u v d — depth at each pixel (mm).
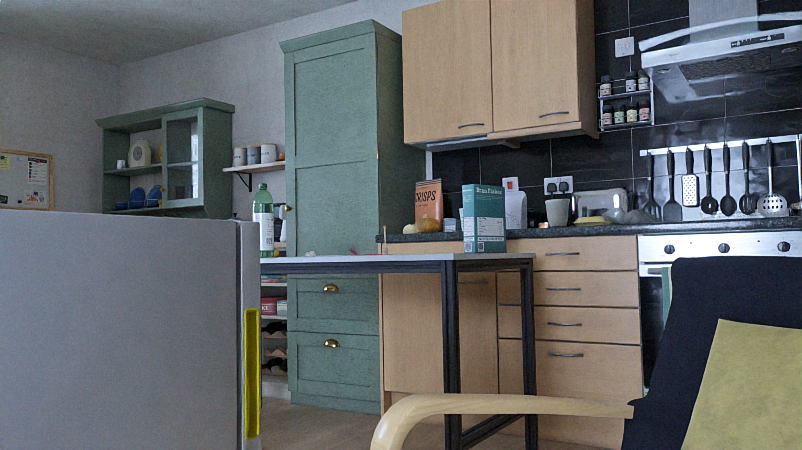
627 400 2500
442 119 3260
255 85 4390
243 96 4446
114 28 4362
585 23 3055
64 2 3925
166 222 887
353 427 3001
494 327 2796
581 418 2660
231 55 4517
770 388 910
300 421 3134
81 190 4856
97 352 797
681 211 2956
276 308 3767
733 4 2661
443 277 1995
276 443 2767
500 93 3099
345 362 3306
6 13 4087
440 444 2701
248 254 1008
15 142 4461
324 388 3362
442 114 3261
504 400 1038
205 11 4089
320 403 3405
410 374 3009
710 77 2879
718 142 2886
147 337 855
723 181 2871
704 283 1213
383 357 3096
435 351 2944
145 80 4997
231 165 4459
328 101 3414
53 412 751
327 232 3392
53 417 751
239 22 4284
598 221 2677
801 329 967
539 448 2621
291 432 2937
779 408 884
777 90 2775
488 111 3129
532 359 2534
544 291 2684
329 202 3391
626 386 2504
